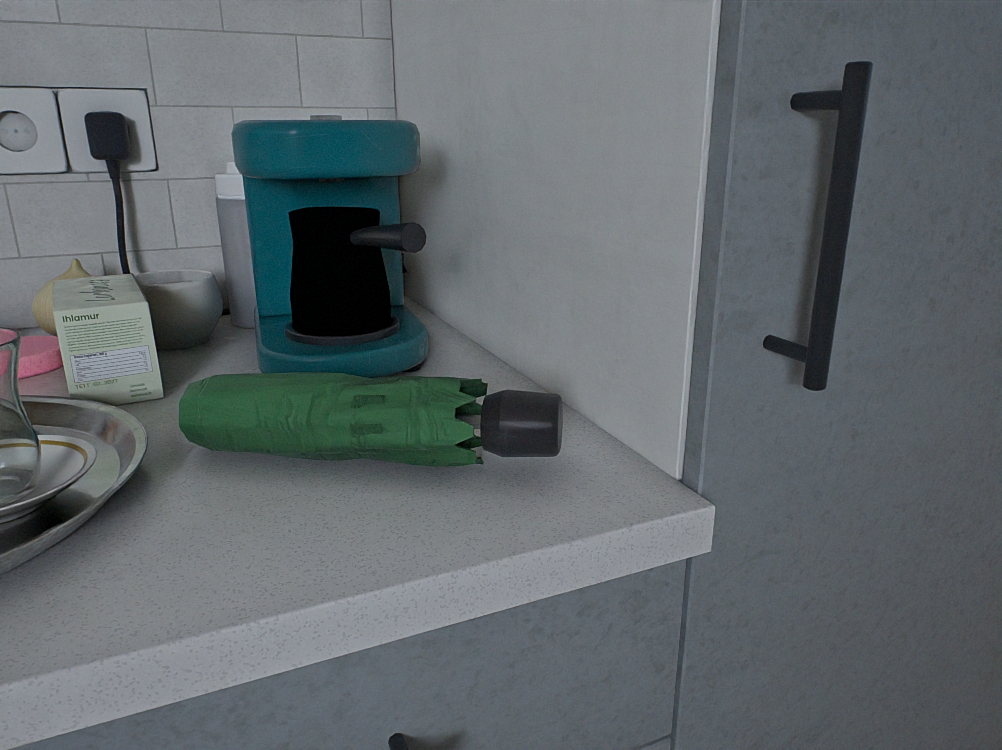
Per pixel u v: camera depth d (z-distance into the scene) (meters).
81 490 0.419
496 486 0.431
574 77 0.489
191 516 0.399
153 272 0.732
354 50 0.830
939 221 0.442
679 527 0.402
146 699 0.303
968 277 0.469
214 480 0.439
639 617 0.435
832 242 0.358
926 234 0.441
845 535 0.494
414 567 0.352
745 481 0.439
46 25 0.710
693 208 0.394
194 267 0.827
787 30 0.358
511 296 0.632
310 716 0.360
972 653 0.613
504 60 0.583
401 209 0.905
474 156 0.666
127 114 0.754
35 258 0.762
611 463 0.461
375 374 0.596
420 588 0.343
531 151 0.561
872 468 0.485
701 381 0.410
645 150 0.427
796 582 0.487
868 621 0.536
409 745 0.391
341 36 0.820
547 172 0.541
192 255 0.822
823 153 0.390
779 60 0.361
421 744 0.394
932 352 0.476
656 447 0.457
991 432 0.530
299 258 0.602
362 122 0.549
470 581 0.354
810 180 0.392
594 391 0.520
